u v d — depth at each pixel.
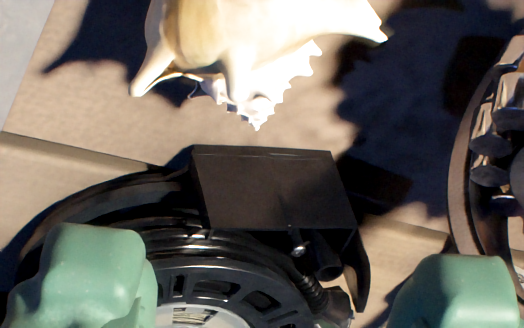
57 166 0.327
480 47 0.317
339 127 0.338
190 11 0.233
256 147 0.336
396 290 0.438
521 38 0.269
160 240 0.318
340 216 0.324
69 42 0.283
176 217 0.325
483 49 0.318
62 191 0.338
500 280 0.139
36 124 0.308
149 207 0.355
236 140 0.334
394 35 0.306
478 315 0.136
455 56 0.319
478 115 0.276
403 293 0.145
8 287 0.379
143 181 0.333
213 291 0.331
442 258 0.141
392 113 0.337
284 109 0.325
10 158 0.319
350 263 0.358
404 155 0.358
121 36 0.285
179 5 0.235
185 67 0.247
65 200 0.342
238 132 0.330
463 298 0.136
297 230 0.347
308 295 0.352
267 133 0.334
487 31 0.312
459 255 0.142
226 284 0.327
